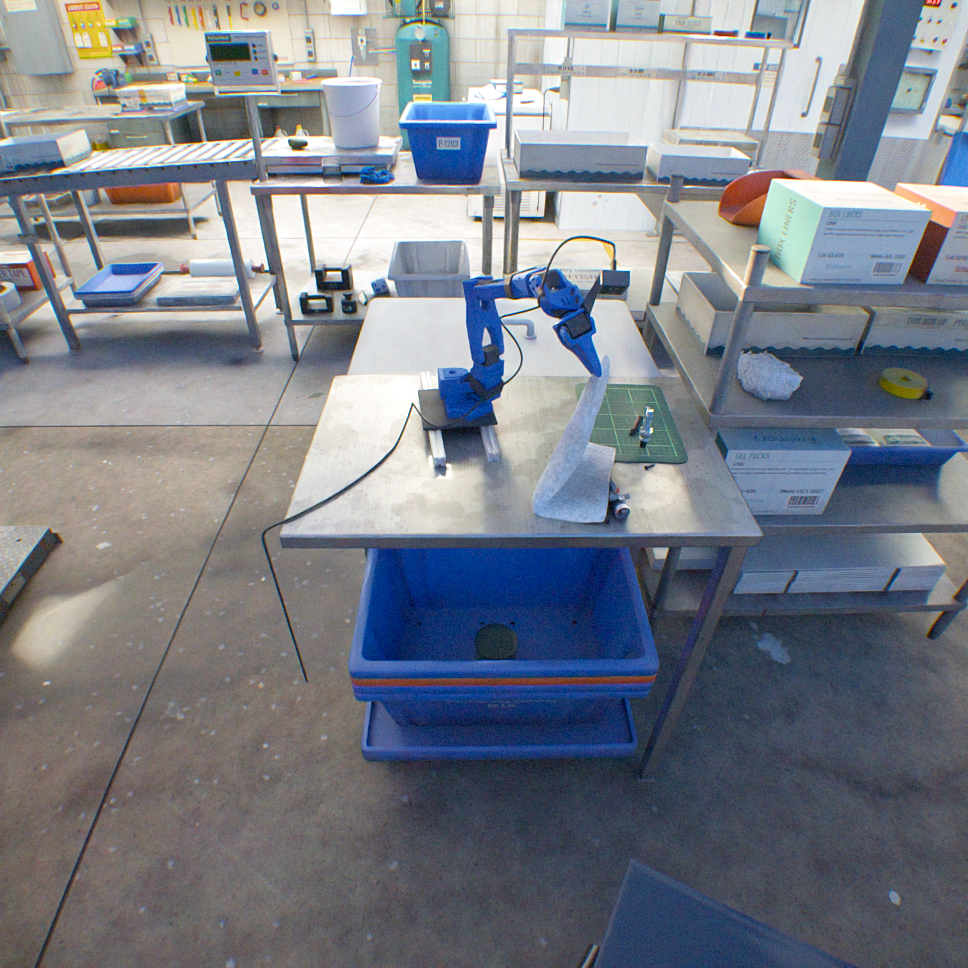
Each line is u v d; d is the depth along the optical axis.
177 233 4.769
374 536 0.927
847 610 1.707
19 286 3.250
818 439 1.427
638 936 0.484
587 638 1.534
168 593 1.925
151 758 1.505
